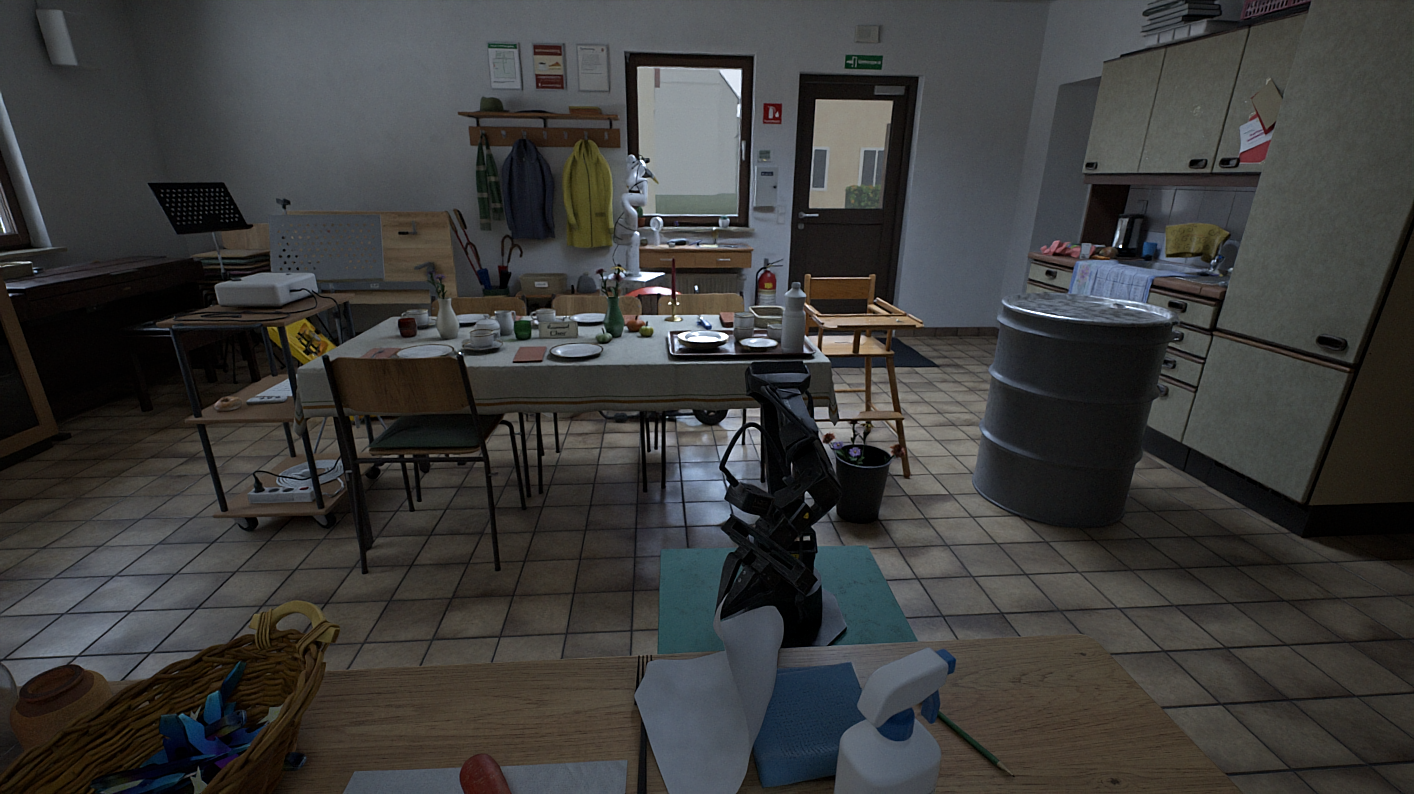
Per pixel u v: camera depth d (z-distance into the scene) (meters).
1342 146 2.300
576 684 0.800
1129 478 2.589
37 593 2.117
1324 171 2.363
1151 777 0.683
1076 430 2.462
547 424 3.598
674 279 2.762
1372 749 1.589
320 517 2.490
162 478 2.917
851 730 0.529
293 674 0.728
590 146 4.834
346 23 4.539
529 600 2.110
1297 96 2.457
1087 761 0.701
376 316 5.256
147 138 4.582
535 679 0.807
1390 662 1.878
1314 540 2.515
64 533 2.467
